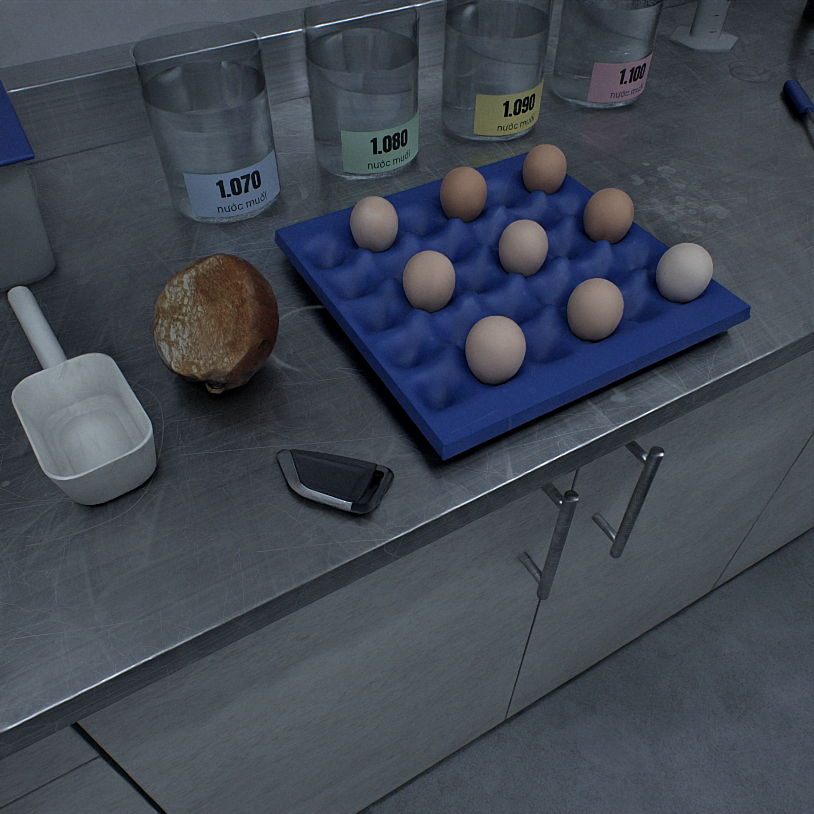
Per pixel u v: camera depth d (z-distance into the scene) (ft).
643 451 2.073
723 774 3.988
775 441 2.929
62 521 1.584
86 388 1.777
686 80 3.080
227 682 1.883
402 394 1.729
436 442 1.642
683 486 2.713
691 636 4.527
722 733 4.134
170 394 1.842
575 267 2.083
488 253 2.081
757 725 4.164
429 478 1.662
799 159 2.633
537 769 4.006
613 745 4.091
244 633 1.493
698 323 1.891
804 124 2.814
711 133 2.766
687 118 2.848
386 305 1.982
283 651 1.929
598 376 1.762
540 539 2.335
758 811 3.865
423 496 1.628
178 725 1.901
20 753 1.604
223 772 2.266
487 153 2.664
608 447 1.809
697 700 4.260
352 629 2.058
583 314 1.819
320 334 1.995
